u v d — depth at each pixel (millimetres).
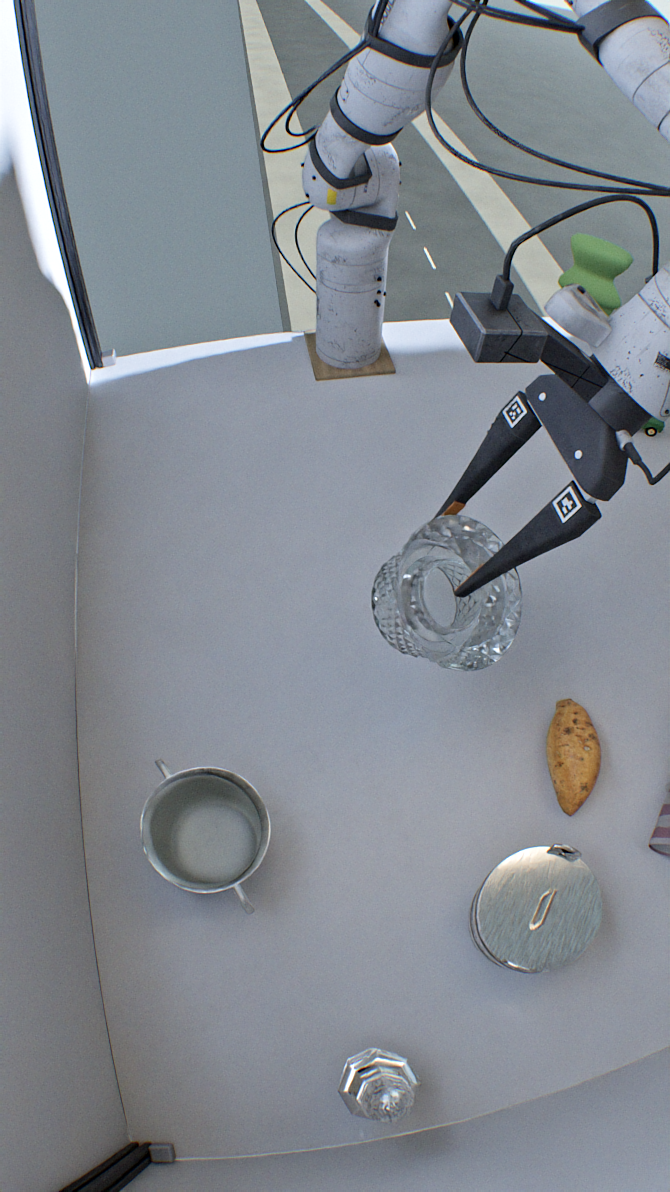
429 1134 445
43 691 578
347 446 865
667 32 278
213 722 673
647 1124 304
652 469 865
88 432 878
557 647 722
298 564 771
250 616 736
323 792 639
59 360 760
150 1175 385
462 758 658
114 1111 442
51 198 695
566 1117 388
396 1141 442
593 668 709
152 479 834
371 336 896
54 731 589
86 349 913
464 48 368
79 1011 458
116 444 866
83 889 566
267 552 779
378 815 628
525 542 478
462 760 657
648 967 540
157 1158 427
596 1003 525
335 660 711
